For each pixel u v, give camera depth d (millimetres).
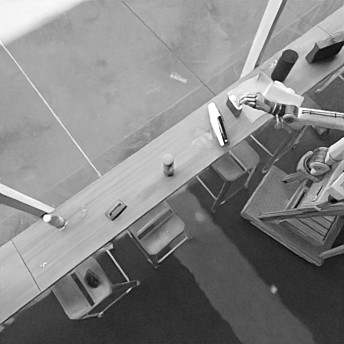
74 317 1675
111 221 1547
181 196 2677
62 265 1477
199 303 2373
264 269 2450
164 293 2404
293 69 1850
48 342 2305
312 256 2314
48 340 2309
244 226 2573
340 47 1818
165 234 1824
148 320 2339
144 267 2476
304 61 1868
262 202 2469
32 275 1465
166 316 2346
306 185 2688
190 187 2705
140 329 2319
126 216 1554
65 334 2319
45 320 2356
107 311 2368
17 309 1414
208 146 1682
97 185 1617
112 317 2352
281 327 2303
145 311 2362
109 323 2338
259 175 2730
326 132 2751
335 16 1980
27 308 2389
